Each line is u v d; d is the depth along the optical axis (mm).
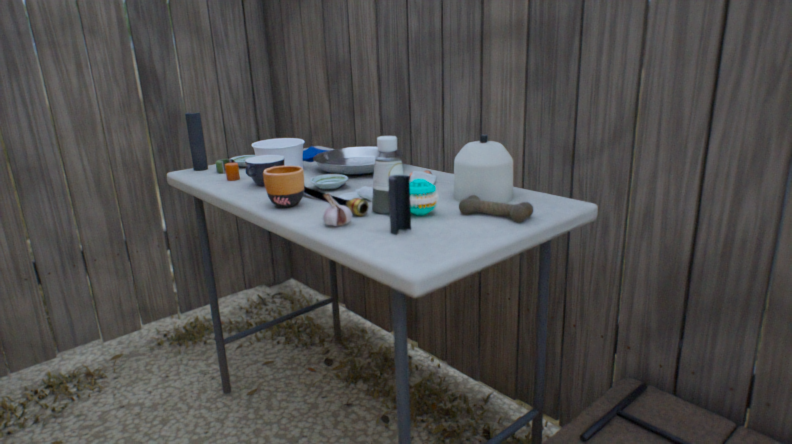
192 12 2088
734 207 1109
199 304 2350
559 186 1398
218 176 1595
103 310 2098
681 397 1287
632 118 1218
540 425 1430
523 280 1557
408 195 1076
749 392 1179
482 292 1690
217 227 2331
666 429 1176
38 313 1961
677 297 1236
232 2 2179
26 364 1970
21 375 2001
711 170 1125
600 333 1407
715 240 1150
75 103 1898
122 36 1952
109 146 1997
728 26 1046
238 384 1892
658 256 1247
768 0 991
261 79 2321
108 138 1990
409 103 1749
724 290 1160
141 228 2129
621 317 1352
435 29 1591
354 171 1503
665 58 1140
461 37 1525
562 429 1186
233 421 1709
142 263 2159
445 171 1691
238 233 2409
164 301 2248
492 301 1666
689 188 1162
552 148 1388
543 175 1426
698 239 1175
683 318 1294
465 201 1159
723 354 1192
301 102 2218
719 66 1119
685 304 1283
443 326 1869
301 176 1251
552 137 1380
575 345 1474
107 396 1859
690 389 1266
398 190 1072
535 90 1386
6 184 1822
